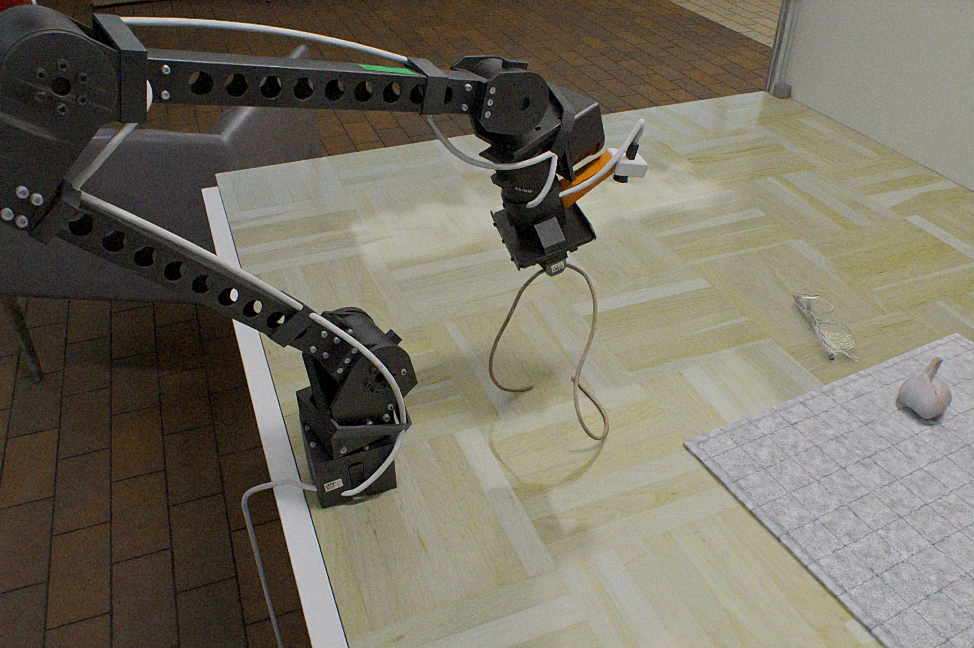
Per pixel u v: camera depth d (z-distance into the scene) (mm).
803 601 768
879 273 1252
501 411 989
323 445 838
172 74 572
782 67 1870
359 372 785
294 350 1087
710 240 1334
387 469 865
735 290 1211
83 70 515
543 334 1119
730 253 1300
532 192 822
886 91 1622
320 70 636
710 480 896
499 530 838
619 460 921
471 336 1114
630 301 1186
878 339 1111
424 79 696
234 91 635
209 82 620
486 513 857
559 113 813
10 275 1943
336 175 1531
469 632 741
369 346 784
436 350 1088
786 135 1699
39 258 1905
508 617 754
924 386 956
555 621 751
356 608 761
